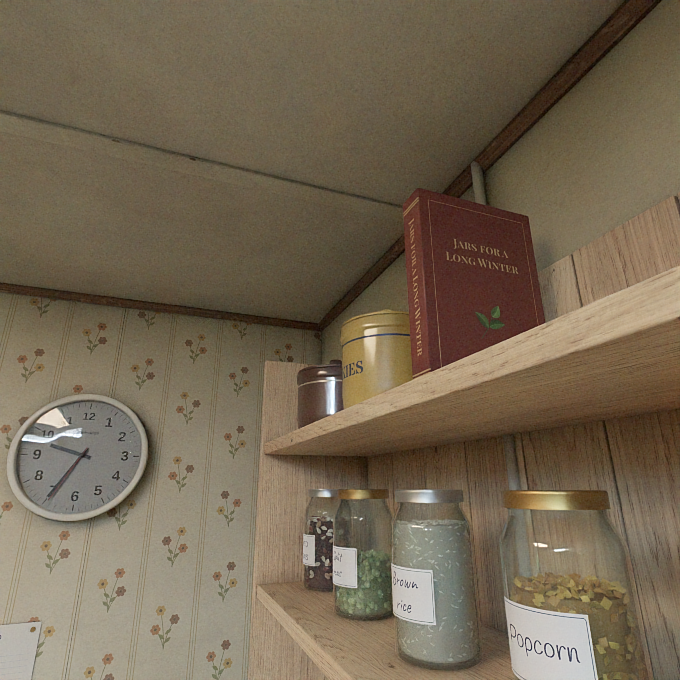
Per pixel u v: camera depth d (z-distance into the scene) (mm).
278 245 977
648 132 465
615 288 465
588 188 528
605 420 459
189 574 1120
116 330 1233
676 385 301
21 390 1110
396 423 477
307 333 1440
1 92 597
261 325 1392
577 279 512
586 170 534
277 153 708
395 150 702
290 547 877
